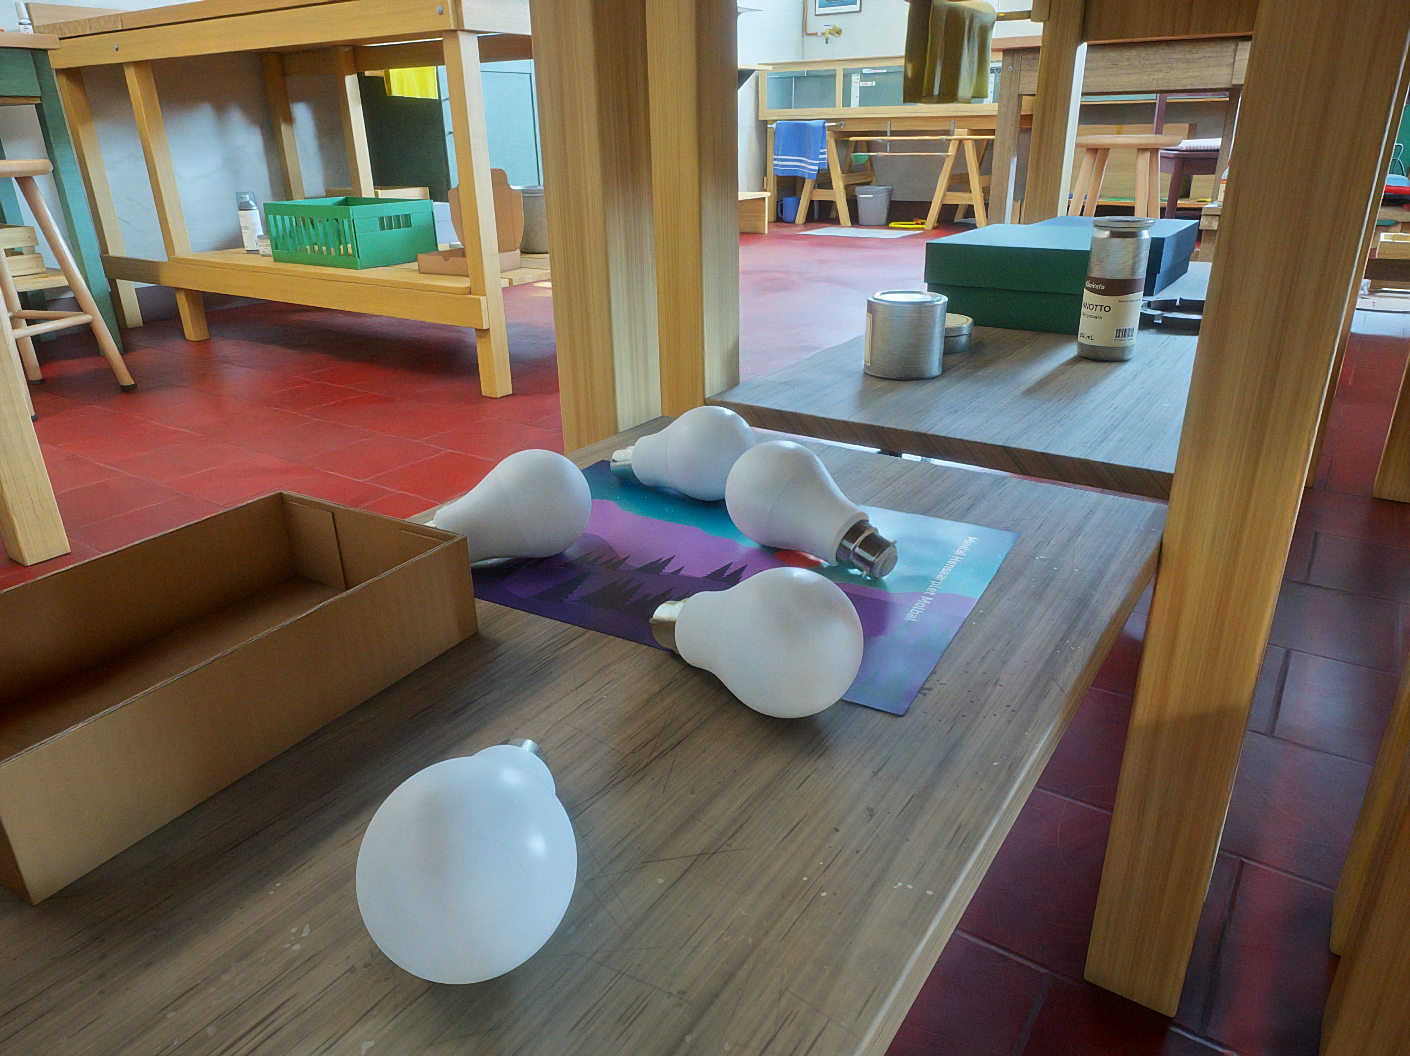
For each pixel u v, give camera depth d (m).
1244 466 0.505
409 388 2.259
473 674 0.419
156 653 0.435
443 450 1.815
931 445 0.735
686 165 0.776
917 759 0.358
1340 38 0.426
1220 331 0.491
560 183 0.700
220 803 0.341
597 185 0.682
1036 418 0.767
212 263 2.596
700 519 0.580
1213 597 0.536
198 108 3.138
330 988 0.266
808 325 2.892
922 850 0.313
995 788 0.342
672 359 0.849
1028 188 1.650
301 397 2.198
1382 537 1.369
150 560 0.440
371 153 3.610
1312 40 0.432
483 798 0.252
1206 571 0.533
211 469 1.734
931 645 0.435
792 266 4.113
